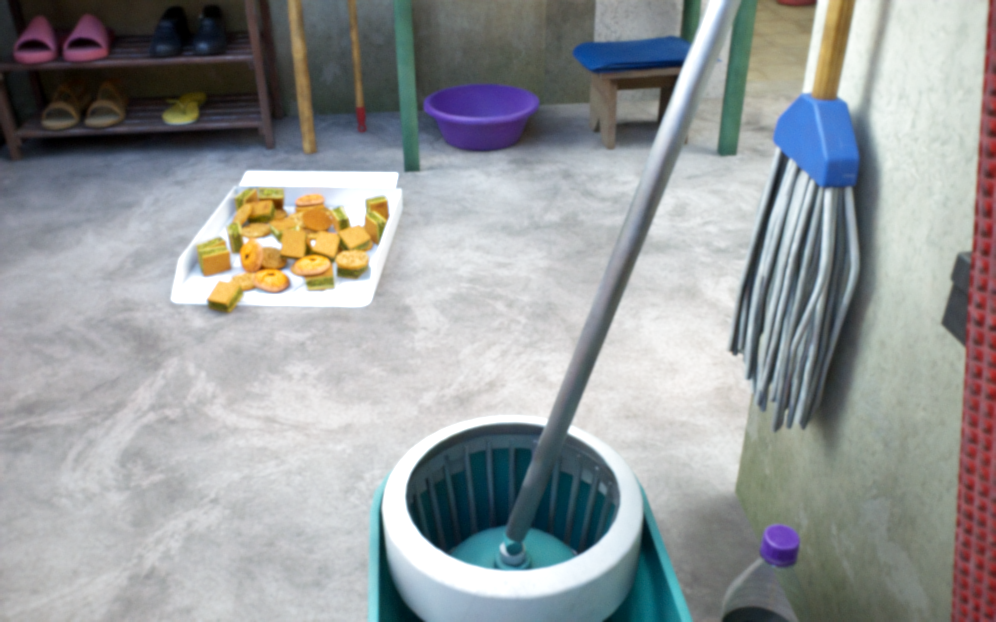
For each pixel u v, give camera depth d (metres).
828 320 0.884
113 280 1.832
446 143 2.496
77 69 2.576
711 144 2.465
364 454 1.352
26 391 1.502
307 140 2.416
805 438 1.024
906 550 0.822
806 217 0.857
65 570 1.160
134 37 2.519
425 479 0.931
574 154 2.412
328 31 2.595
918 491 0.796
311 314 1.707
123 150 2.477
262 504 1.261
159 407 1.459
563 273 1.837
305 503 1.262
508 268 1.858
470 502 0.981
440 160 2.385
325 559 1.171
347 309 1.722
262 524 1.228
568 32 2.670
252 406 1.459
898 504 0.831
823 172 0.818
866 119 0.845
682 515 1.233
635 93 2.788
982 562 0.143
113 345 1.621
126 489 1.291
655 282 1.800
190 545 1.195
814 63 0.944
